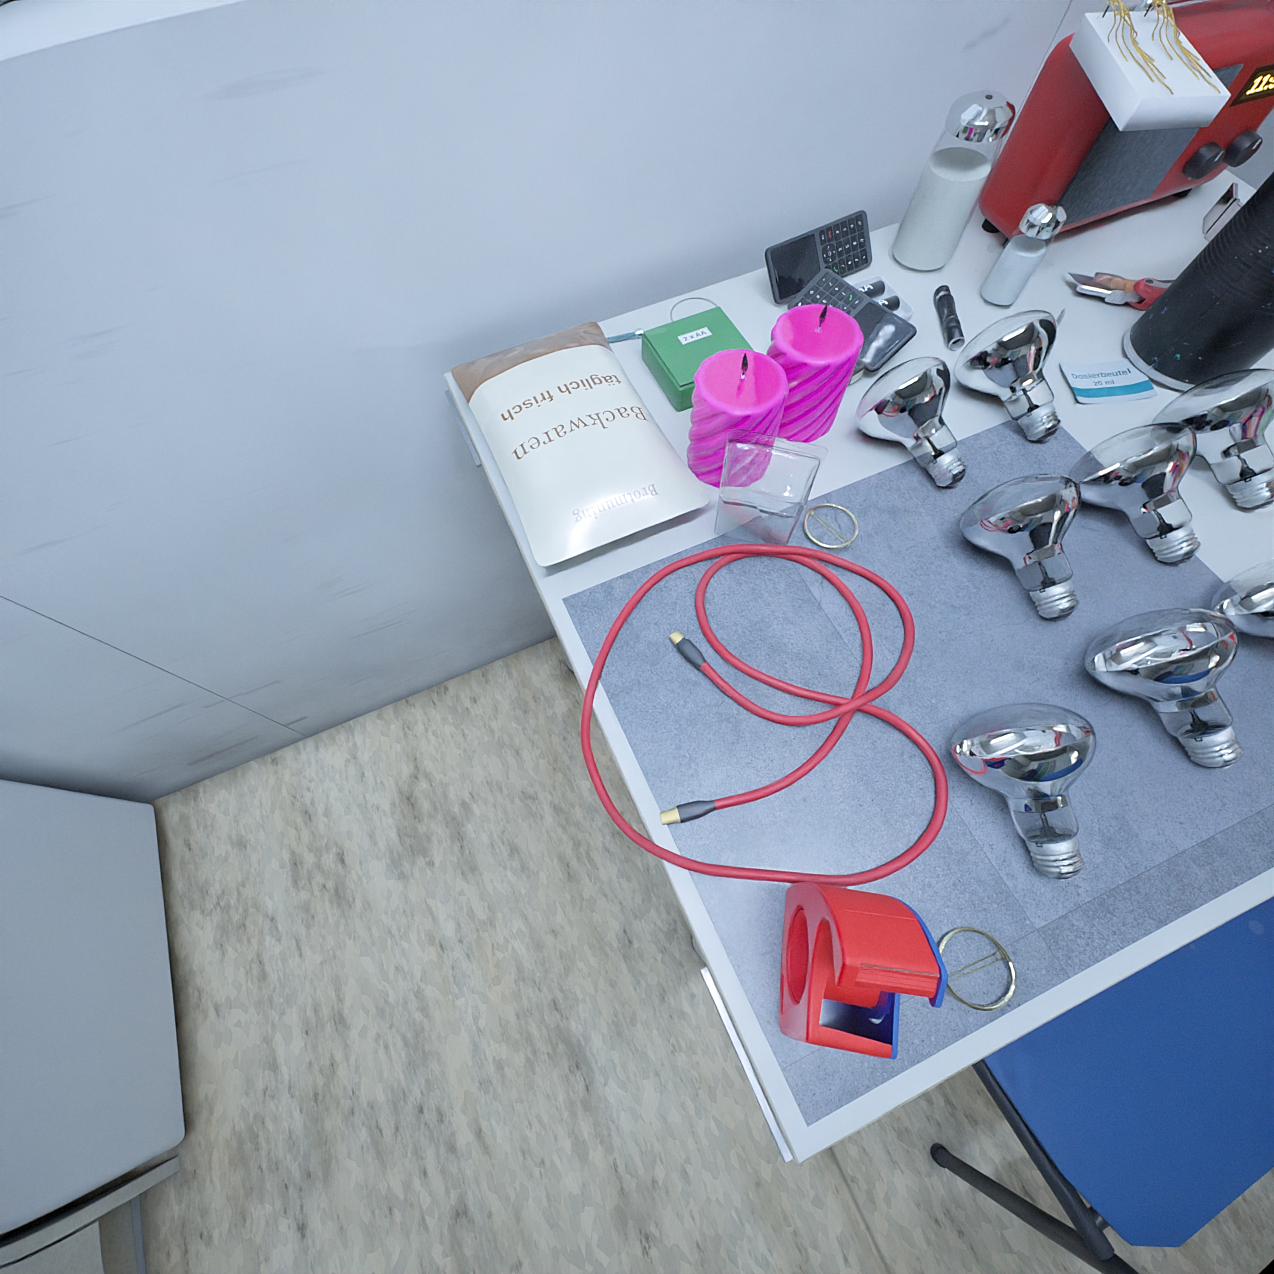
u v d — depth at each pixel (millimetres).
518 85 444
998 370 504
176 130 392
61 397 496
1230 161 604
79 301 447
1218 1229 856
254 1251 880
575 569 489
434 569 902
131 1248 870
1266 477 471
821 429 525
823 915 294
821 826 399
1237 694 428
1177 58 455
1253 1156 536
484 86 437
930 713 429
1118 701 428
